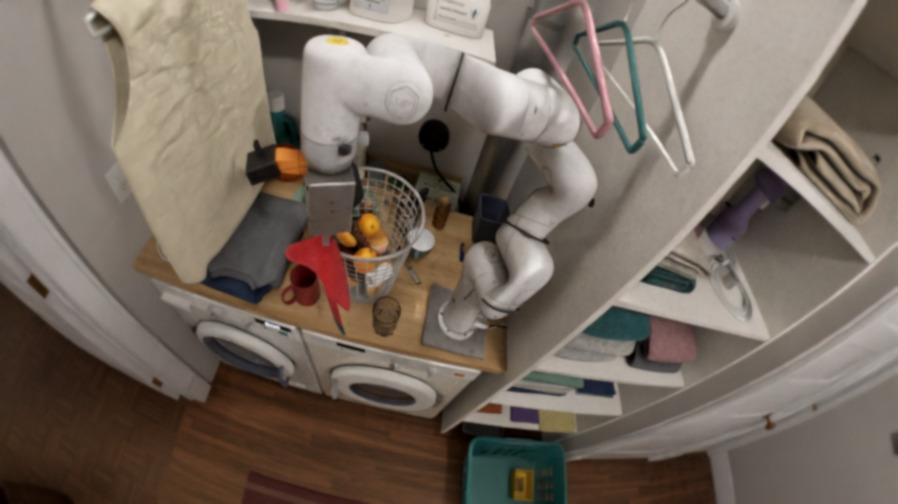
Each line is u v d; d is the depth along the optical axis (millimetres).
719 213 800
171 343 1039
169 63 367
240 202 709
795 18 196
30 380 946
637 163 508
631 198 513
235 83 561
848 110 400
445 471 1463
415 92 317
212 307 878
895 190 288
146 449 1090
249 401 1412
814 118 262
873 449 651
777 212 629
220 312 897
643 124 287
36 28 285
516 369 854
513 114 390
